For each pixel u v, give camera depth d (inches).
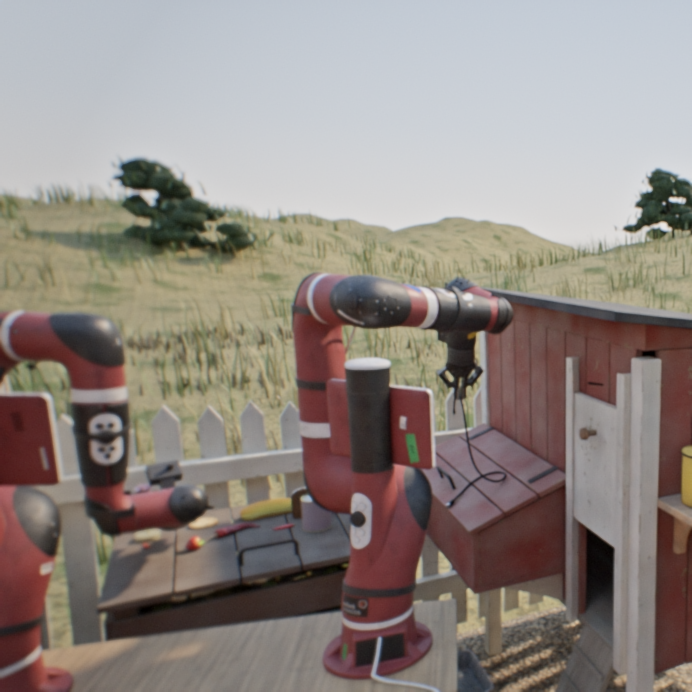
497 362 94.90
